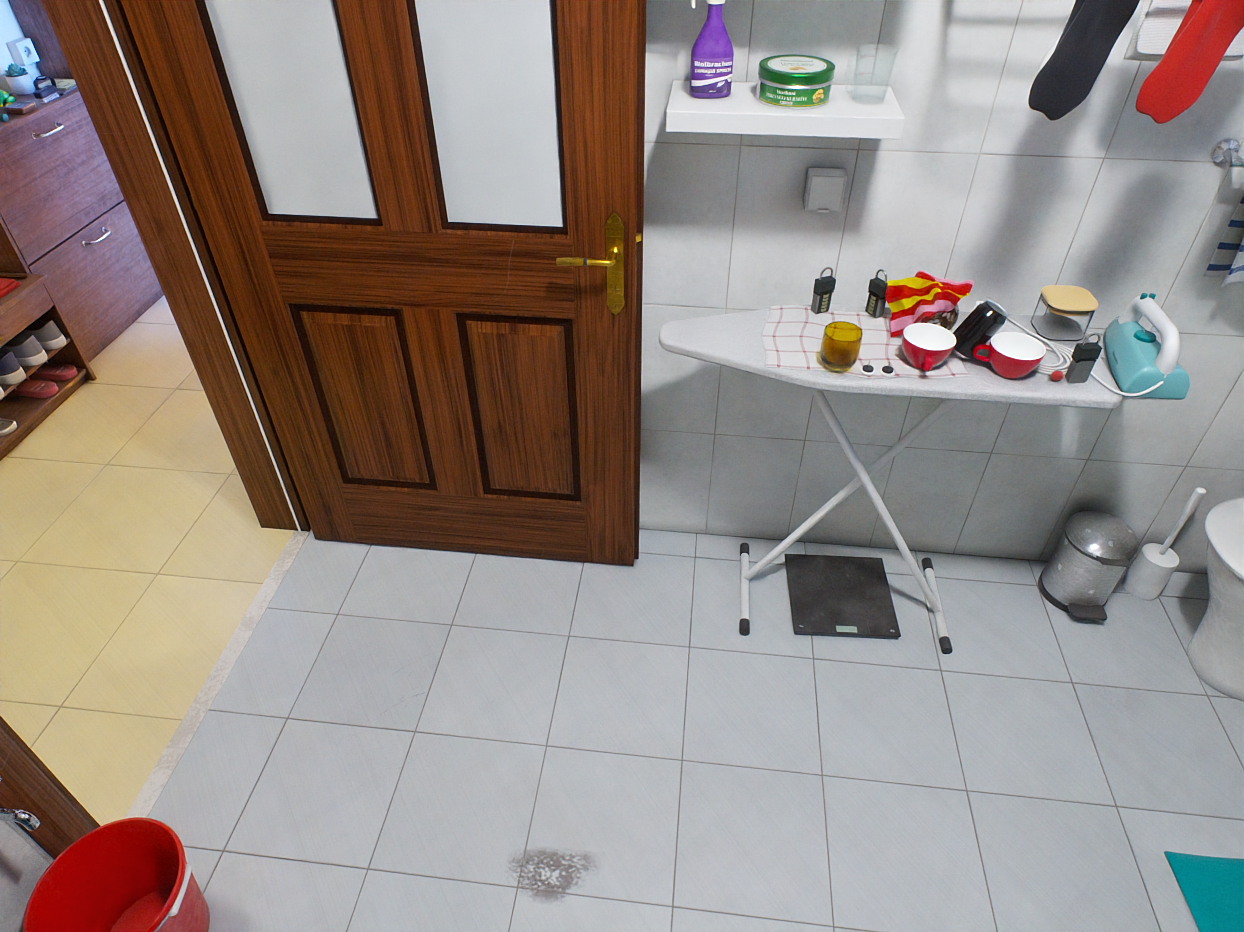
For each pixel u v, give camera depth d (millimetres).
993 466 2225
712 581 2380
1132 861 1764
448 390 2066
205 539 2523
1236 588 1851
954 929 1664
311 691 2103
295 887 1734
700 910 1696
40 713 2059
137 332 3461
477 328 1938
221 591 2363
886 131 1502
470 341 1969
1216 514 1932
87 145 3160
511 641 2220
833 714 2043
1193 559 2358
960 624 2255
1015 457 2197
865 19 1565
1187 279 1822
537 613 2293
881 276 1904
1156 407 2045
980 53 1580
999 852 1780
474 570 2418
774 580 2381
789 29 1592
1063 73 1301
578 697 2085
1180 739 1984
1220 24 1241
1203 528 2279
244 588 2371
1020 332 1802
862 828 1823
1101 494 2244
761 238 1878
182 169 1757
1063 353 1726
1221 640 2013
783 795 1882
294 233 1826
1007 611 2288
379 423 2168
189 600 2338
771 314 1866
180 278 1985
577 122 1593
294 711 2059
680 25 1610
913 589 2352
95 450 2859
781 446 2267
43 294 2911
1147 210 1735
